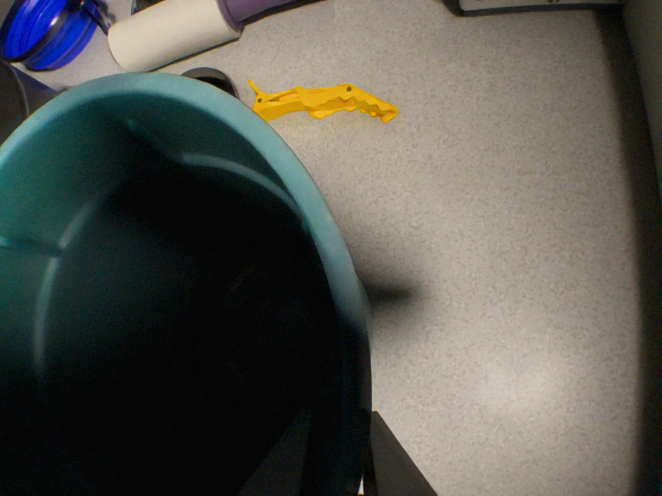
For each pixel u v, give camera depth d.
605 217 0.201
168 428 0.183
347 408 0.070
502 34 0.230
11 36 0.327
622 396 0.186
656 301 0.187
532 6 0.219
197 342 0.242
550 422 0.195
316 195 0.077
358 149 0.246
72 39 0.314
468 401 0.208
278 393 0.231
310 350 0.230
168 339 0.218
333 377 0.230
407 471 0.072
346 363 0.072
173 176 0.146
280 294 0.239
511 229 0.214
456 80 0.234
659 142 0.188
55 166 0.123
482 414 0.205
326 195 0.247
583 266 0.201
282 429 0.215
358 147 0.246
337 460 0.070
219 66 0.286
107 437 0.154
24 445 0.124
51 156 0.119
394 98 0.244
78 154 0.124
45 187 0.128
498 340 0.208
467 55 0.234
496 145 0.222
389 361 0.223
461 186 0.225
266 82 0.272
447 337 0.216
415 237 0.228
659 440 0.176
